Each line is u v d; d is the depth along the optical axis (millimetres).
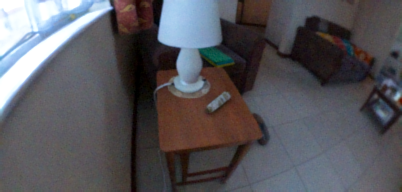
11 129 142
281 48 2191
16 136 150
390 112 999
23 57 252
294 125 1169
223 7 1640
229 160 978
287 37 1996
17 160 141
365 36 1979
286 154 968
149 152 1036
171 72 805
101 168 464
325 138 1024
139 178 890
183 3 412
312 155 924
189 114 585
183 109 605
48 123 240
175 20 448
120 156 712
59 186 228
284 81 1689
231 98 651
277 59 2160
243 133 513
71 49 348
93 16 516
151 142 1098
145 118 1271
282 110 1315
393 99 772
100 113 545
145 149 1053
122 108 900
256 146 1046
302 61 1927
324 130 1092
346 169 756
